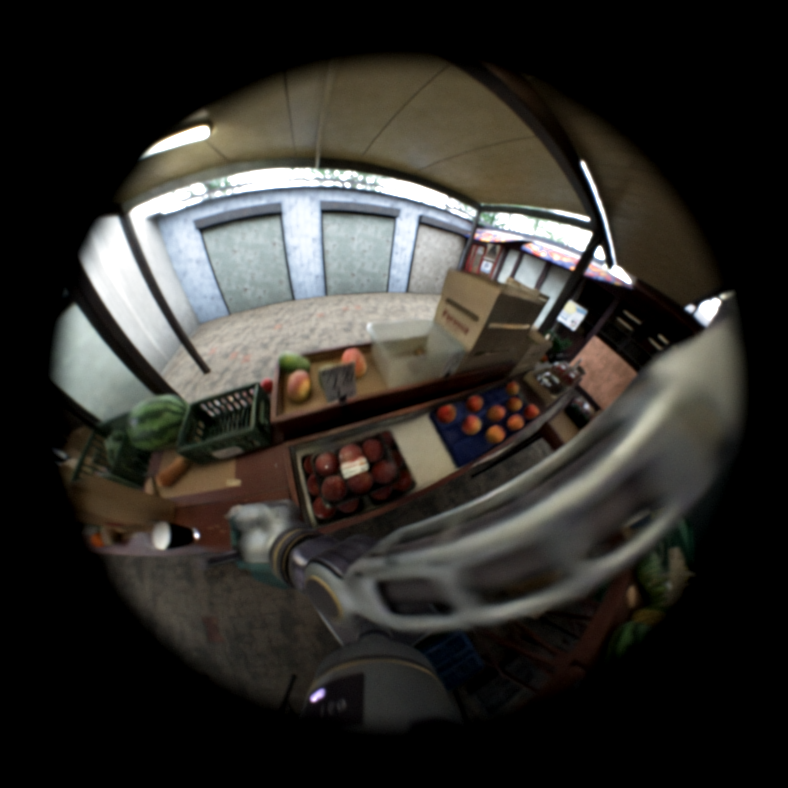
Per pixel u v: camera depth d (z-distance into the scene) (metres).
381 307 3.519
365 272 3.694
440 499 1.197
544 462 0.103
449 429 0.597
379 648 0.170
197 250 1.504
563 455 0.097
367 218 2.662
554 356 1.107
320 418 0.459
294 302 3.362
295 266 2.894
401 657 0.145
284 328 2.526
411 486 0.472
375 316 3.146
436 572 0.065
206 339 2.123
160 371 1.418
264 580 0.128
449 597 0.056
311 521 0.371
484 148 0.403
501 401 0.721
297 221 2.183
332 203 2.079
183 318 1.937
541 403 0.789
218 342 2.096
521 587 0.605
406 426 0.609
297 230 2.325
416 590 0.071
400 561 0.077
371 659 0.133
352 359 0.562
